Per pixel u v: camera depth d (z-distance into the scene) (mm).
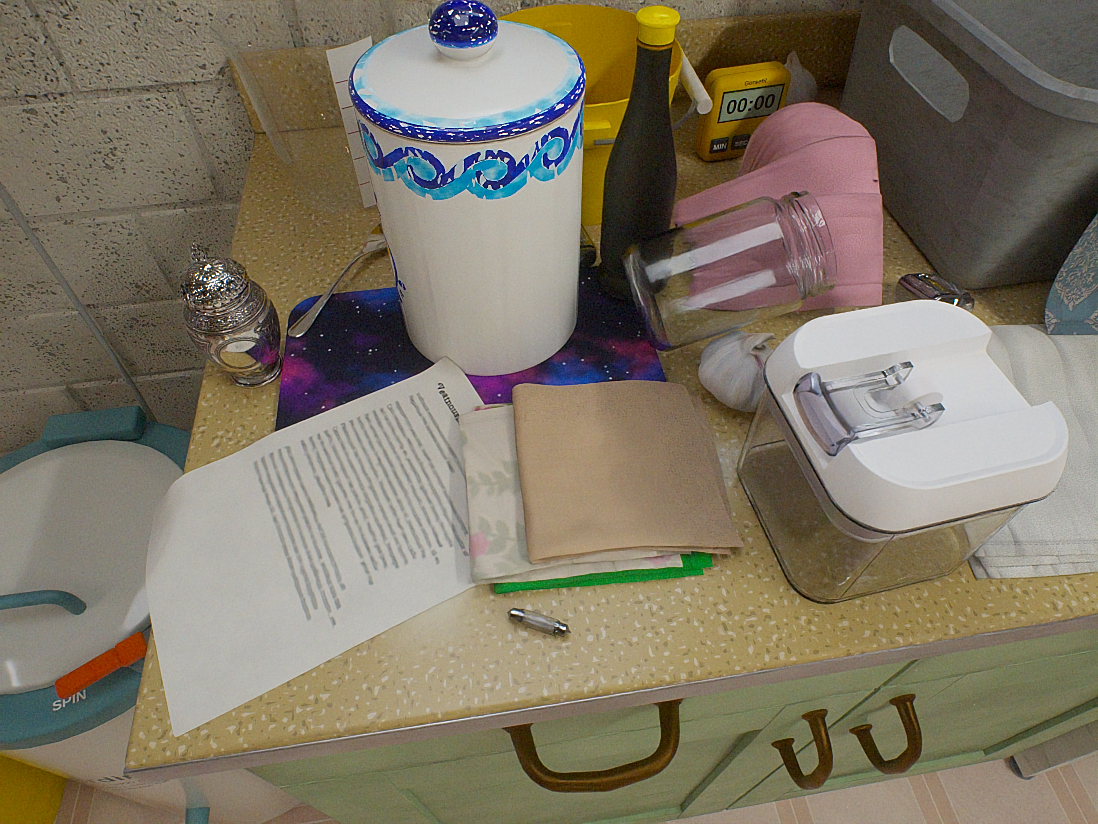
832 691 494
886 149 541
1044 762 1025
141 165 662
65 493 699
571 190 375
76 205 684
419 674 337
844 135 458
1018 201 432
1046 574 365
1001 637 359
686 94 668
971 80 434
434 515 389
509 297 397
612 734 496
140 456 732
